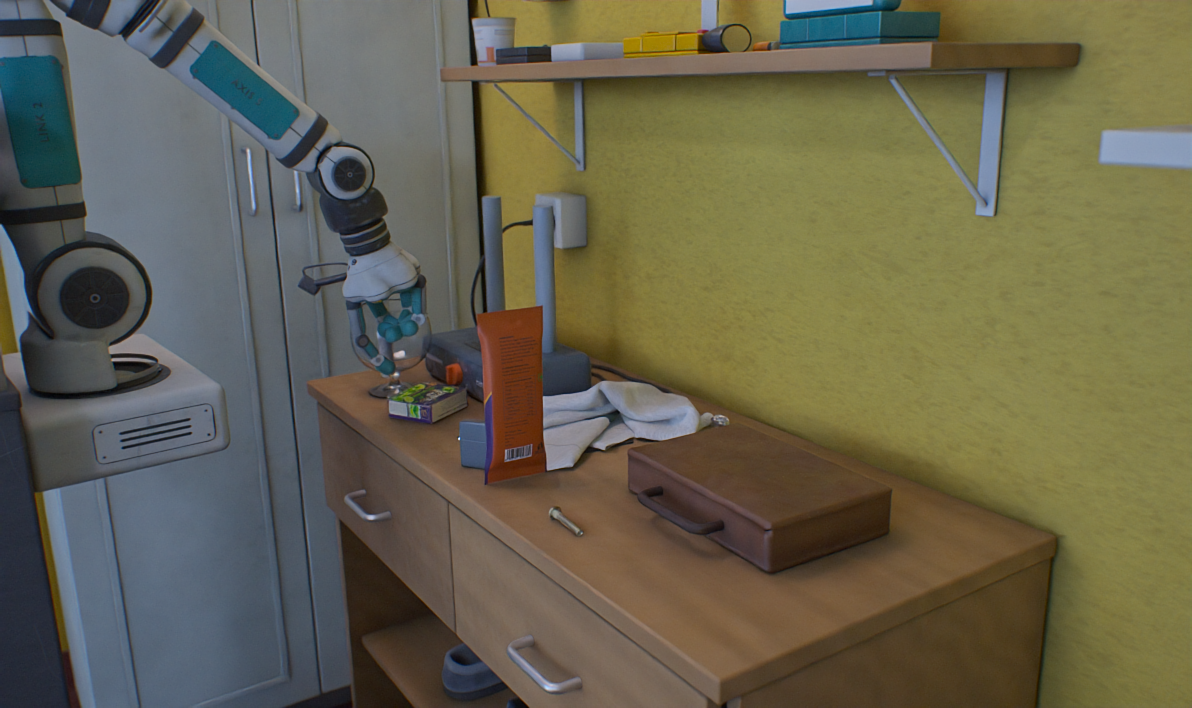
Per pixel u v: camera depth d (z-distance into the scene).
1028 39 0.927
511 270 1.847
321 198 1.235
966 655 0.930
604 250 1.577
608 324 1.600
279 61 1.625
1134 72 0.851
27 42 1.005
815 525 0.917
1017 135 0.951
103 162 1.516
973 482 1.056
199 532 1.711
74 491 1.588
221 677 1.786
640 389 1.337
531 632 1.018
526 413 1.105
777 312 1.267
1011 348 0.992
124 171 1.534
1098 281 0.906
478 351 1.429
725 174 1.309
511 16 1.704
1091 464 0.940
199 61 1.097
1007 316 0.991
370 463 1.358
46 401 1.062
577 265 1.651
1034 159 0.940
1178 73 0.821
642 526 1.008
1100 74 0.876
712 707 0.780
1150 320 0.872
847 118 1.122
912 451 1.119
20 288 1.530
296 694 1.873
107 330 1.077
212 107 1.584
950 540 0.964
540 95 1.665
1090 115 0.889
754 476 0.999
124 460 1.063
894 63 0.813
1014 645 0.973
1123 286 0.888
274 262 1.687
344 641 1.905
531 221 1.592
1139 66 0.847
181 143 1.570
